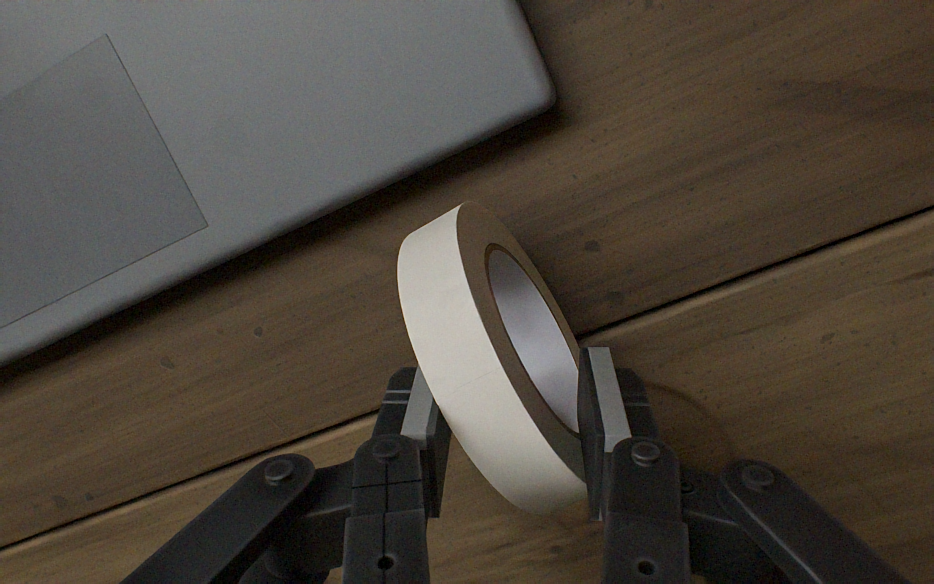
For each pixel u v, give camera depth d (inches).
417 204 8.25
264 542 4.17
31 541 11.01
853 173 7.29
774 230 7.60
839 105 7.14
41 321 8.94
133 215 8.25
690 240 7.79
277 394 9.35
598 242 7.99
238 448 9.72
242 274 8.94
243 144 7.75
